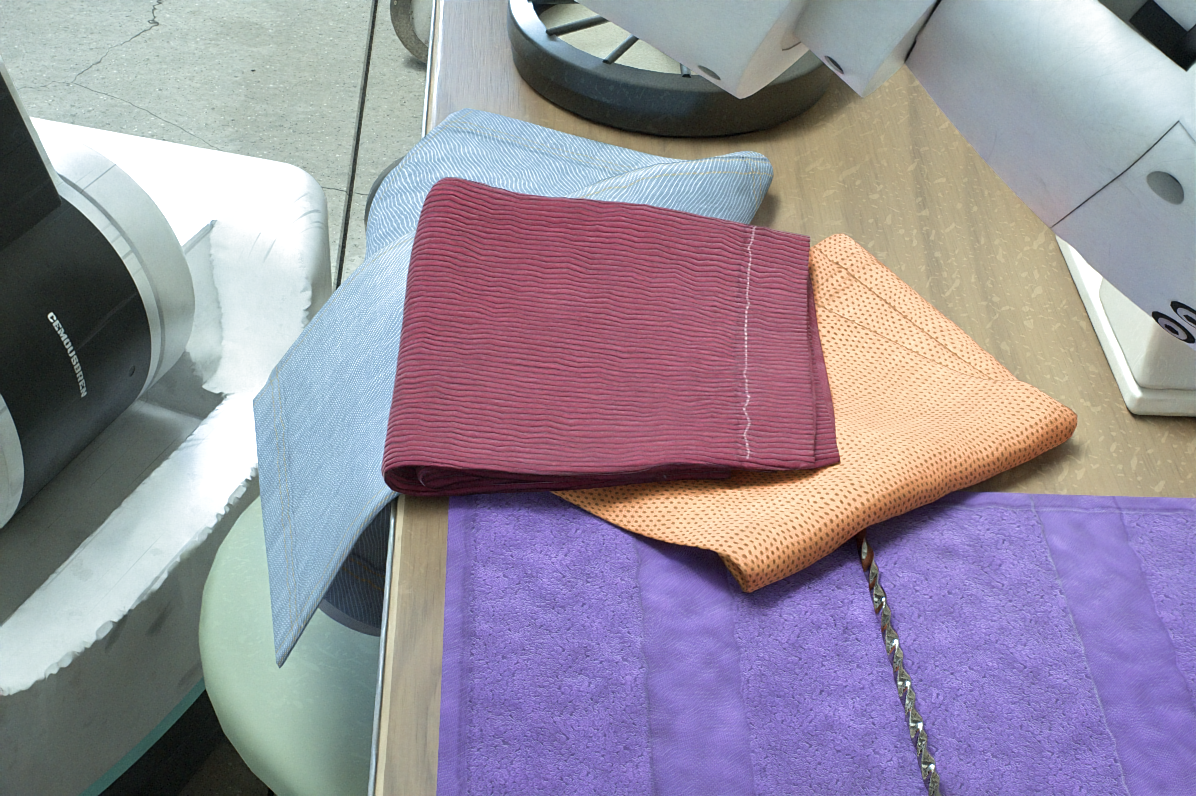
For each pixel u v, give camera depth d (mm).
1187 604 632
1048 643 612
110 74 2028
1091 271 774
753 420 659
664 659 594
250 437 1051
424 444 644
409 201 800
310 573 690
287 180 1157
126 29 2110
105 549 972
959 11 283
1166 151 268
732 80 300
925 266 791
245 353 1097
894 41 288
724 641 602
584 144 844
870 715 581
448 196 741
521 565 623
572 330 696
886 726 578
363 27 2155
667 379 679
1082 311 774
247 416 1066
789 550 616
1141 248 300
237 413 1067
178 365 1082
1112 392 731
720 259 738
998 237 814
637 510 641
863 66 296
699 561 631
